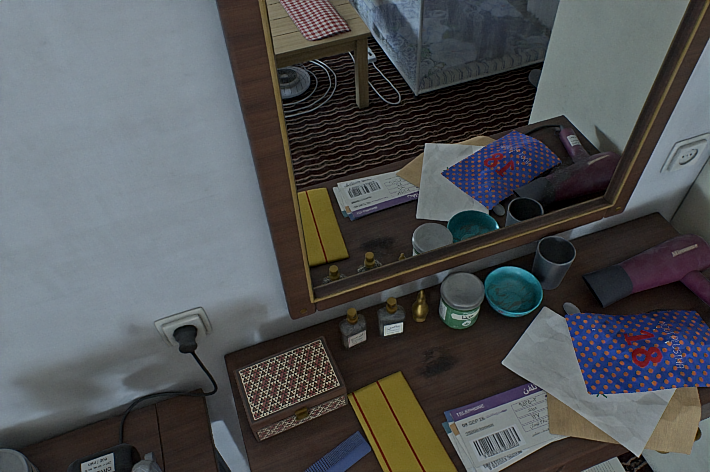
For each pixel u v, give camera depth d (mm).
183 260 855
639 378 1007
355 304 1117
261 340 1094
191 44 612
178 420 1062
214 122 695
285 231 846
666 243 1116
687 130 1073
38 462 1022
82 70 592
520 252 1193
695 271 1093
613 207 1134
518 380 1022
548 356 1046
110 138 661
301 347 1001
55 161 659
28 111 604
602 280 1095
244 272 926
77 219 730
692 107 1023
